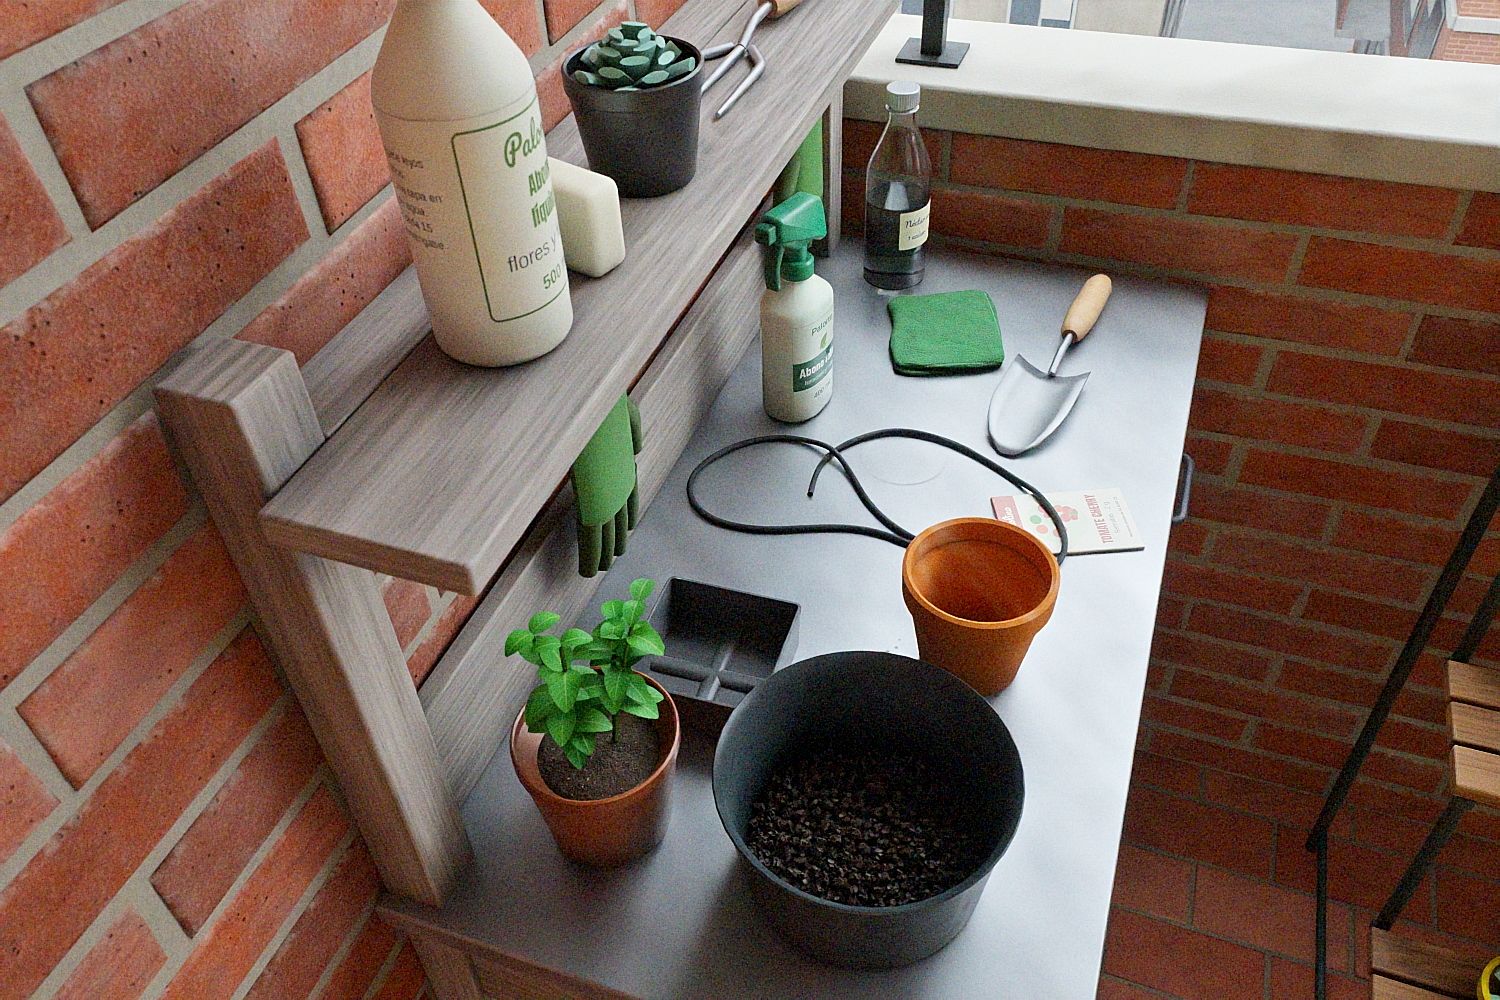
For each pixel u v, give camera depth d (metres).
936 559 0.903
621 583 1.003
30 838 0.525
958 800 0.813
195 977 0.648
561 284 0.599
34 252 0.462
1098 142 1.250
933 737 0.822
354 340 0.628
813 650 0.940
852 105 1.318
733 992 0.742
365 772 0.695
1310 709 1.683
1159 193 1.277
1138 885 1.704
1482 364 1.276
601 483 0.853
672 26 0.925
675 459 1.109
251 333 0.581
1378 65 1.256
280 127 0.576
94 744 0.543
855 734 0.847
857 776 0.832
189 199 0.532
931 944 0.735
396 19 0.510
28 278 0.466
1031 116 1.256
